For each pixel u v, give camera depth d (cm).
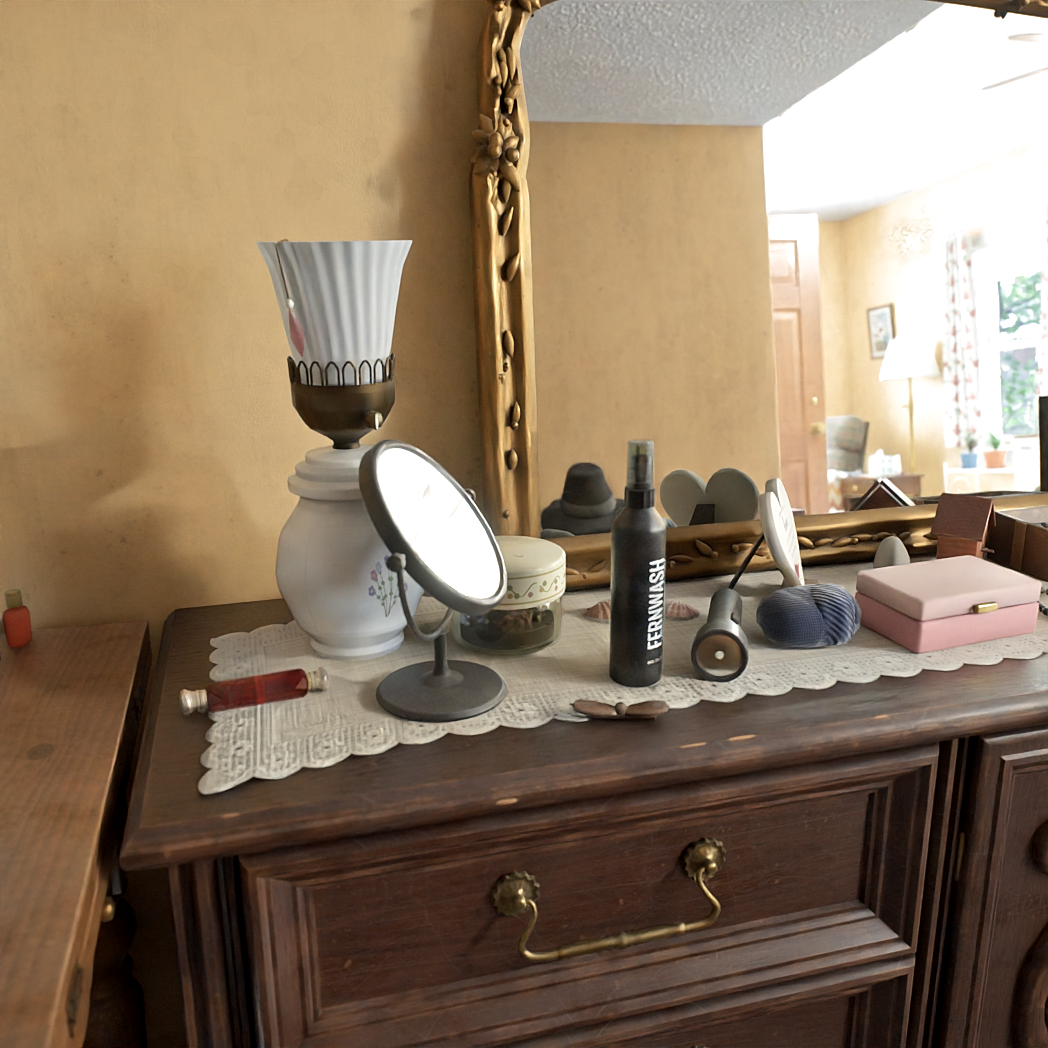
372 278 87.9
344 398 90.3
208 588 114.9
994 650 98.5
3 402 104.1
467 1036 82.9
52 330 103.6
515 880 82.6
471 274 113.8
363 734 83.2
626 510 88.1
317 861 74.4
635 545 87.1
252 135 104.0
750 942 90.3
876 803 90.9
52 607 110.7
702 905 89.1
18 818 72.4
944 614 97.4
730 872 89.0
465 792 75.6
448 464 118.8
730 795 83.1
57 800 74.7
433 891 81.2
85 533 109.6
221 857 72.3
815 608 97.3
